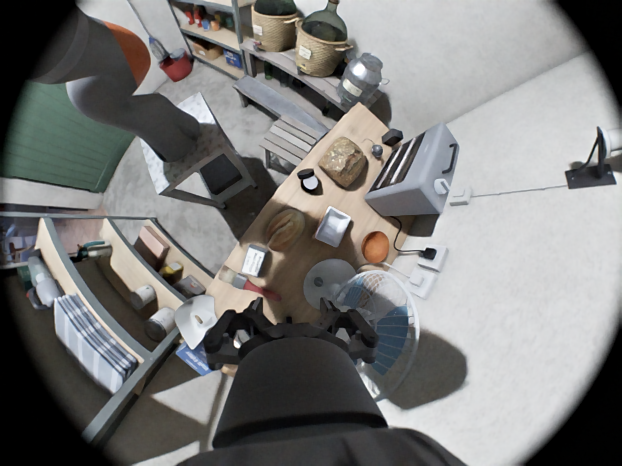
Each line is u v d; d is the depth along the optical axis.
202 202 0.787
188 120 0.398
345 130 0.536
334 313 0.136
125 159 0.898
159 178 0.423
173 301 0.610
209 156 0.487
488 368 0.111
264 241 0.459
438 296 0.322
